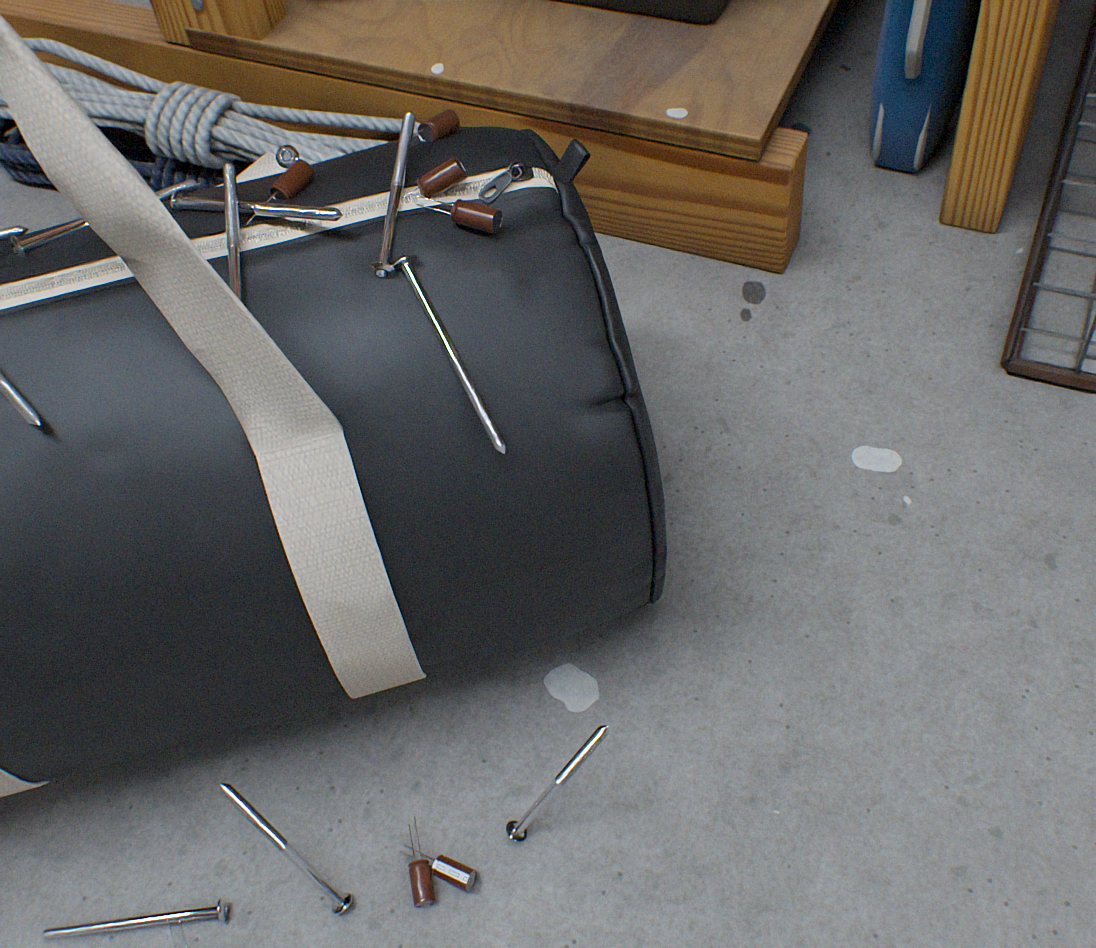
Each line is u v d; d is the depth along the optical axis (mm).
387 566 543
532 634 610
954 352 788
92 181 434
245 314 471
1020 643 662
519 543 550
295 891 617
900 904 587
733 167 790
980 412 757
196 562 523
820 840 608
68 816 653
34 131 427
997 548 698
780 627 681
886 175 893
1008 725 635
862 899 590
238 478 518
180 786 657
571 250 544
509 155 567
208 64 918
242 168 909
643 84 807
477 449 529
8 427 511
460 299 528
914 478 732
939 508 718
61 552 514
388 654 580
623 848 615
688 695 662
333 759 658
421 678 633
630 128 799
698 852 610
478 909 604
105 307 527
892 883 593
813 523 720
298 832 636
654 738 649
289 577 535
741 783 630
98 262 542
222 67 914
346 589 543
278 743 667
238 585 531
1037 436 742
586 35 845
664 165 812
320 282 531
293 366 490
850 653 668
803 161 800
